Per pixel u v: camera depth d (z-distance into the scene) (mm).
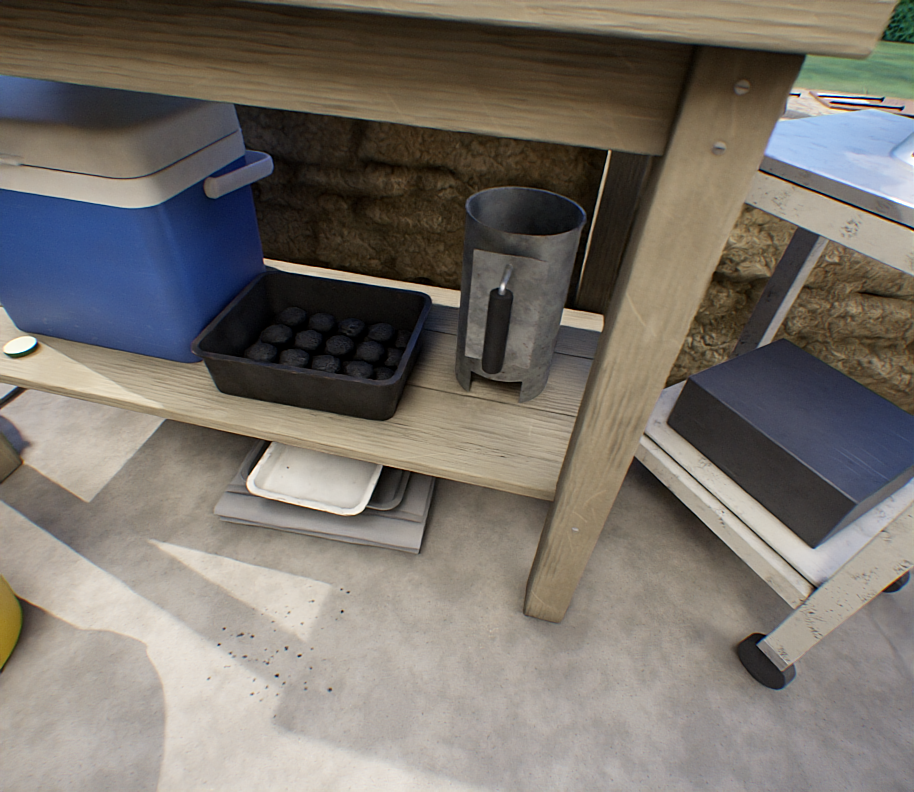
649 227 379
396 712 695
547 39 334
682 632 797
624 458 536
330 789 629
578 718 702
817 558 654
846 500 606
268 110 980
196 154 692
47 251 712
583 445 537
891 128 623
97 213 649
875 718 721
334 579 832
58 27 398
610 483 565
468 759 660
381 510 867
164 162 640
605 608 820
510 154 923
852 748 692
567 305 1078
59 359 799
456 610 804
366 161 998
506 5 288
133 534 873
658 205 367
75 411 1077
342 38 360
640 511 965
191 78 401
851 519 667
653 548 907
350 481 864
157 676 713
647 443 806
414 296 840
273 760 648
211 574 827
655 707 717
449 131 925
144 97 694
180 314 747
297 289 873
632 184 826
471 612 803
